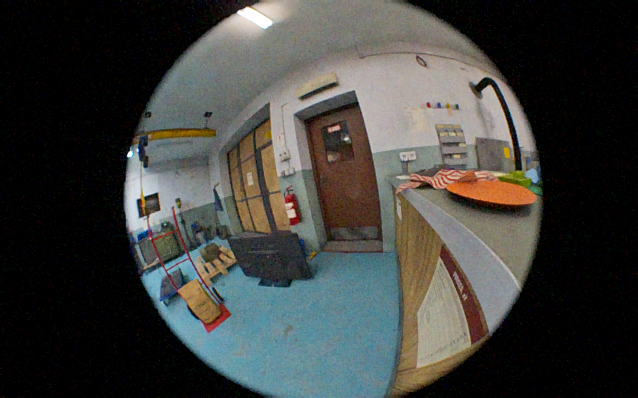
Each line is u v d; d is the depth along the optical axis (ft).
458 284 0.296
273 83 4.605
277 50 2.333
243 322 1.664
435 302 0.468
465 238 0.211
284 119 4.877
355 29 1.638
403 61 2.423
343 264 4.453
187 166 6.799
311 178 5.812
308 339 1.537
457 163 2.822
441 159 3.144
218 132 6.699
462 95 1.879
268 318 2.059
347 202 5.838
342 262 4.593
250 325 1.644
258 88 4.509
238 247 3.495
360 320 1.974
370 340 1.350
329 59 3.401
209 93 2.627
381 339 1.300
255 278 3.860
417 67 2.306
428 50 1.537
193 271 3.230
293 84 4.296
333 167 5.703
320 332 1.750
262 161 7.539
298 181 5.278
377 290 2.830
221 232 10.734
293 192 5.498
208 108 3.604
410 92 2.891
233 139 7.365
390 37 1.787
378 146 3.885
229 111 5.171
